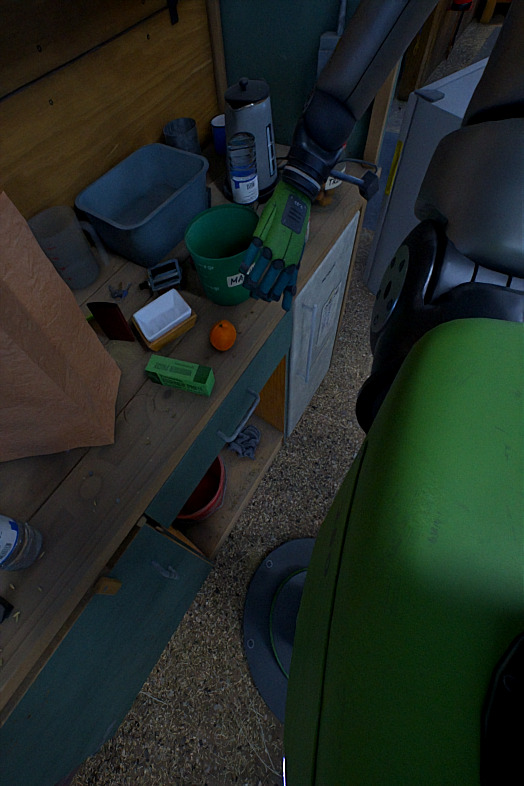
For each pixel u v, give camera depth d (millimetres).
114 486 569
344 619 100
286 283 476
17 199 743
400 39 321
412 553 92
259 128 803
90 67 761
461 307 178
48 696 564
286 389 1129
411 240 227
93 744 885
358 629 92
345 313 1860
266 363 795
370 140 897
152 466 578
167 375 619
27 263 430
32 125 713
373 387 210
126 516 540
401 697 78
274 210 440
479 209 183
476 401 111
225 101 791
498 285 182
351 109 386
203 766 1034
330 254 911
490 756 71
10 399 457
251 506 1405
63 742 704
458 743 73
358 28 329
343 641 97
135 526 598
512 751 71
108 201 897
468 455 103
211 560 1247
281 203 437
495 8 3694
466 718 75
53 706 595
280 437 1390
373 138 890
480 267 190
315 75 894
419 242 214
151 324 716
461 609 84
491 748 71
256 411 1420
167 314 727
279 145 1081
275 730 1051
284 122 1030
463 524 94
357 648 89
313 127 407
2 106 663
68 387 484
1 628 483
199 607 1242
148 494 566
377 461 117
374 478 114
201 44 973
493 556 89
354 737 81
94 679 704
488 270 190
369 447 138
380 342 222
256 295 486
